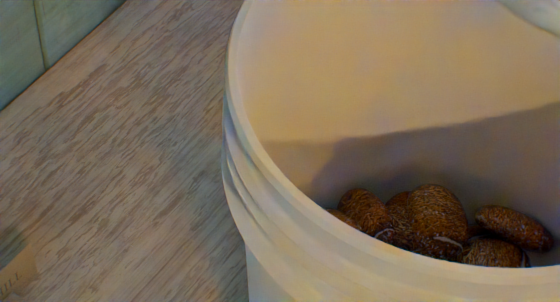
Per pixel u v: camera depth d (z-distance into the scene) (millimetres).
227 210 1164
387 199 1118
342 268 743
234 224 1154
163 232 1148
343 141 1040
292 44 913
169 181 1182
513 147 1047
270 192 769
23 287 1096
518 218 1050
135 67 1268
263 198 773
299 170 1024
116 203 1166
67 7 1248
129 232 1147
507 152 1054
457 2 955
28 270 1090
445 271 703
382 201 1118
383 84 1009
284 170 1002
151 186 1179
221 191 1177
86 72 1262
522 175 1063
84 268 1123
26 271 1088
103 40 1289
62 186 1177
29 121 1223
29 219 1153
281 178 738
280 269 804
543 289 721
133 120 1226
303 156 1017
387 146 1066
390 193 1112
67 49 1284
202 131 1220
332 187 1076
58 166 1191
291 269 800
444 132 1058
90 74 1261
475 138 1056
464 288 720
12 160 1194
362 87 1003
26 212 1158
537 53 969
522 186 1071
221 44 1289
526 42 967
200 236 1146
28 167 1189
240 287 1114
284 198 753
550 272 702
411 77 1010
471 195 1107
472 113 1037
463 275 702
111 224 1152
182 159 1198
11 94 1240
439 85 1019
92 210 1161
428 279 721
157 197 1171
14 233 1144
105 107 1235
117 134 1215
